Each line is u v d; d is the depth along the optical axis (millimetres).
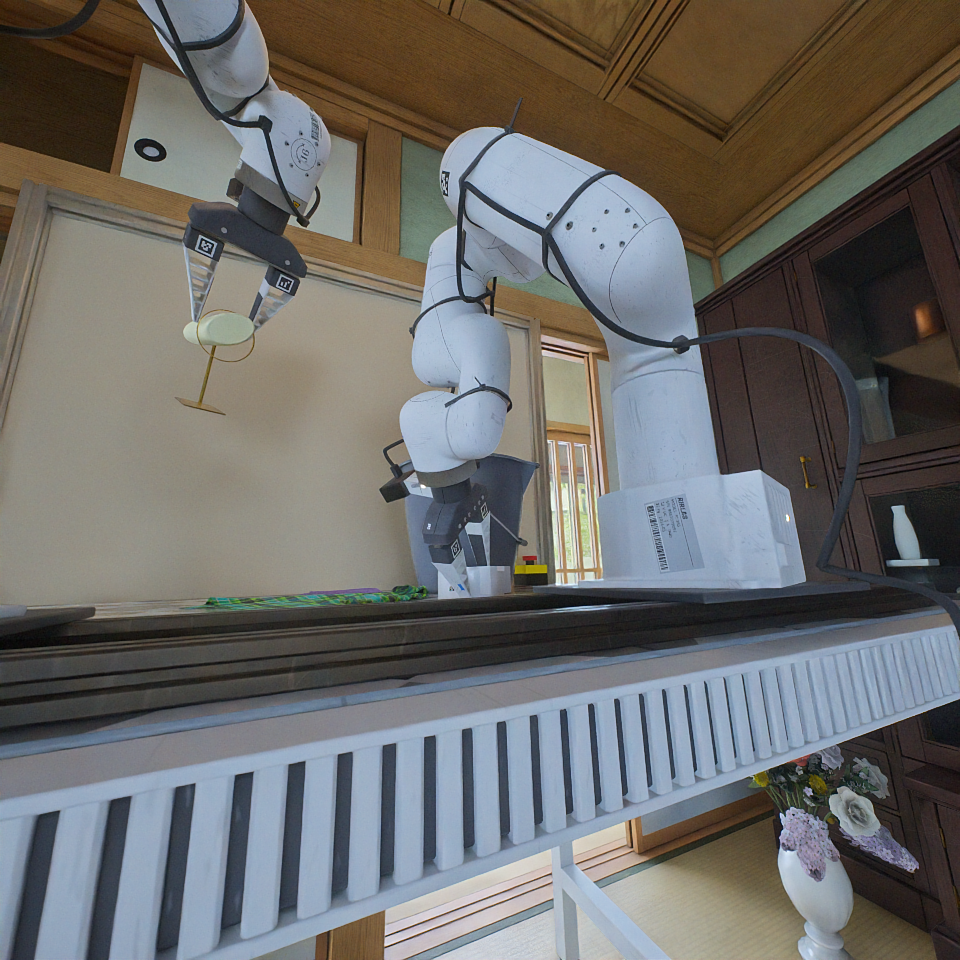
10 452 810
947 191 1152
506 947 1078
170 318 978
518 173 332
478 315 473
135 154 1231
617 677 171
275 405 1037
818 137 1757
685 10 1362
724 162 1855
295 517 1003
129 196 1139
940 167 1169
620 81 1531
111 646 140
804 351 1457
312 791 111
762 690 196
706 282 2250
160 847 96
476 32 1384
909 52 1471
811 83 1558
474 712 133
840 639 241
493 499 840
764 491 269
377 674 162
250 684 144
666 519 298
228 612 258
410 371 1217
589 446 2948
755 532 268
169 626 240
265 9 1314
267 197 470
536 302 1671
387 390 1173
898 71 1527
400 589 652
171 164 1268
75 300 907
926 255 1191
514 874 1336
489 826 128
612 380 385
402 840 117
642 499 313
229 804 103
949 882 986
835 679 216
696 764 170
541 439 1330
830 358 227
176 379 957
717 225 2198
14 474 806
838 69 1516
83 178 1103
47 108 1632
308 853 107
